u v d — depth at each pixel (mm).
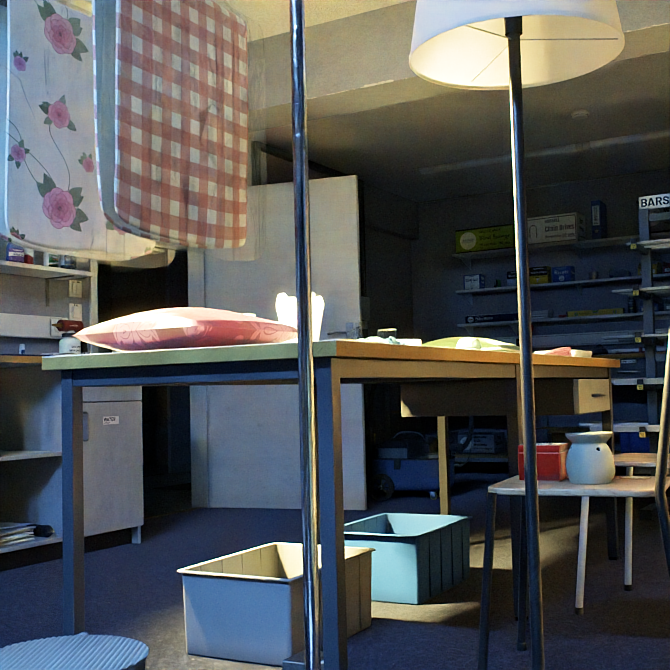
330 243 5521
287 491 5539
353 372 1944
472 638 2579
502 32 1894
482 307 7995
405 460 5824
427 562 3052
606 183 7510
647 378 5038
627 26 3552
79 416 2229
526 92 5311
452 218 8167
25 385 4247
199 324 2037
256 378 1954
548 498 5775
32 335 4517
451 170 7154
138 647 1533
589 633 2599
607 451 2155
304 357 1502
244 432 5653
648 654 2382
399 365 2130
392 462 5860
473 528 4614
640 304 7171
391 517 3555
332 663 1832
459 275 8113
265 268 5658
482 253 7729
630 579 3123
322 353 1836
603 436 2146
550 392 3394
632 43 3672
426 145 6404
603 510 5153
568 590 3155
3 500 4289
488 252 7701
